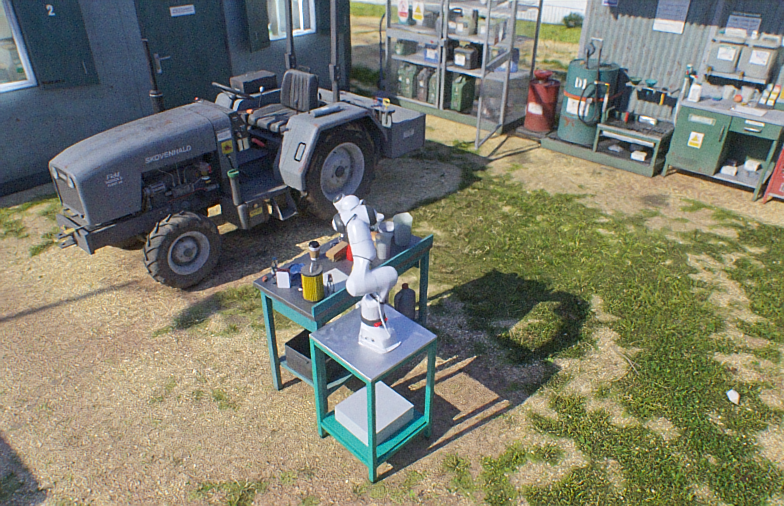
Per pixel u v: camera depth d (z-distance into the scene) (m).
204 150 4.540
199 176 4.722
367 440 3.082
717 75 6.124
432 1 7.488
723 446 3.301
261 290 3.211
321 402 3.191
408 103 8.447
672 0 6.349
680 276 4.835
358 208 2.834
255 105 5.489
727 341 4.129
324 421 3.252
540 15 7.322
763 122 5.719
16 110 5.700
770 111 5.886
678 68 6.600
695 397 3.607
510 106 7.822
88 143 4.170
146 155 4.192
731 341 4.104
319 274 2.995
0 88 5.583
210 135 4.530
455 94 7.971
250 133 5.559
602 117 6.694
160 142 4.246
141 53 6.437
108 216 4.151
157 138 4.238
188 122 4.438
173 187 4.537
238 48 7.351
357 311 3.111
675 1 6.334
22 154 5.880
